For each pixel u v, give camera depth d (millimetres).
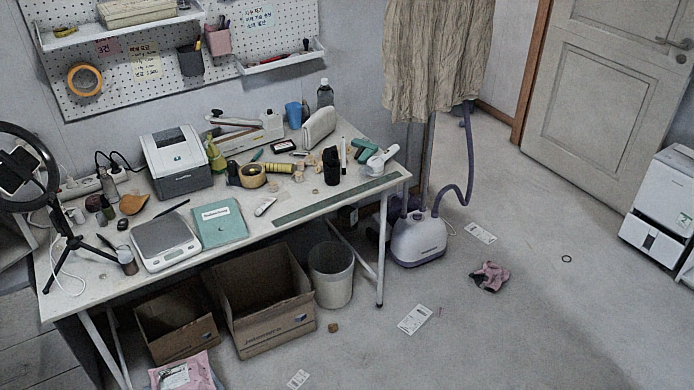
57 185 1298
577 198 2820
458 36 1815
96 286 1366
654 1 2150
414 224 2337
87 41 1363
